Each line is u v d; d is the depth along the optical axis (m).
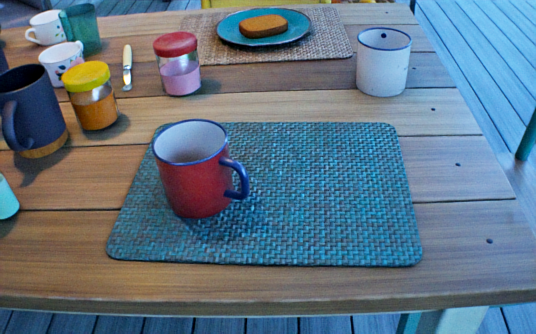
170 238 0.511
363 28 0.933
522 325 1.187
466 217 0.519
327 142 0.633
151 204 0.554
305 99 0.728
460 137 0.636
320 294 0.451
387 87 0.710
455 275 0.458
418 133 0.647
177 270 0.481
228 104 0.727
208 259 0.486
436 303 0.451
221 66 0.828
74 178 0.605
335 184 0.567
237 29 0.931
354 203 0.540
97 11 3.234
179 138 0.549
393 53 0.672
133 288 0.464
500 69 2.298
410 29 0.925
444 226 0.510
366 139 0.634
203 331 1.238
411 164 0.596
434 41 2.565
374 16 0.982
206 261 0.485
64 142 0.666
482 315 0.540
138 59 0.872
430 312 0.587
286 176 0.583
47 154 0.646
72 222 0.541
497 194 0.545
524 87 2.153
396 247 0.486
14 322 1.260
